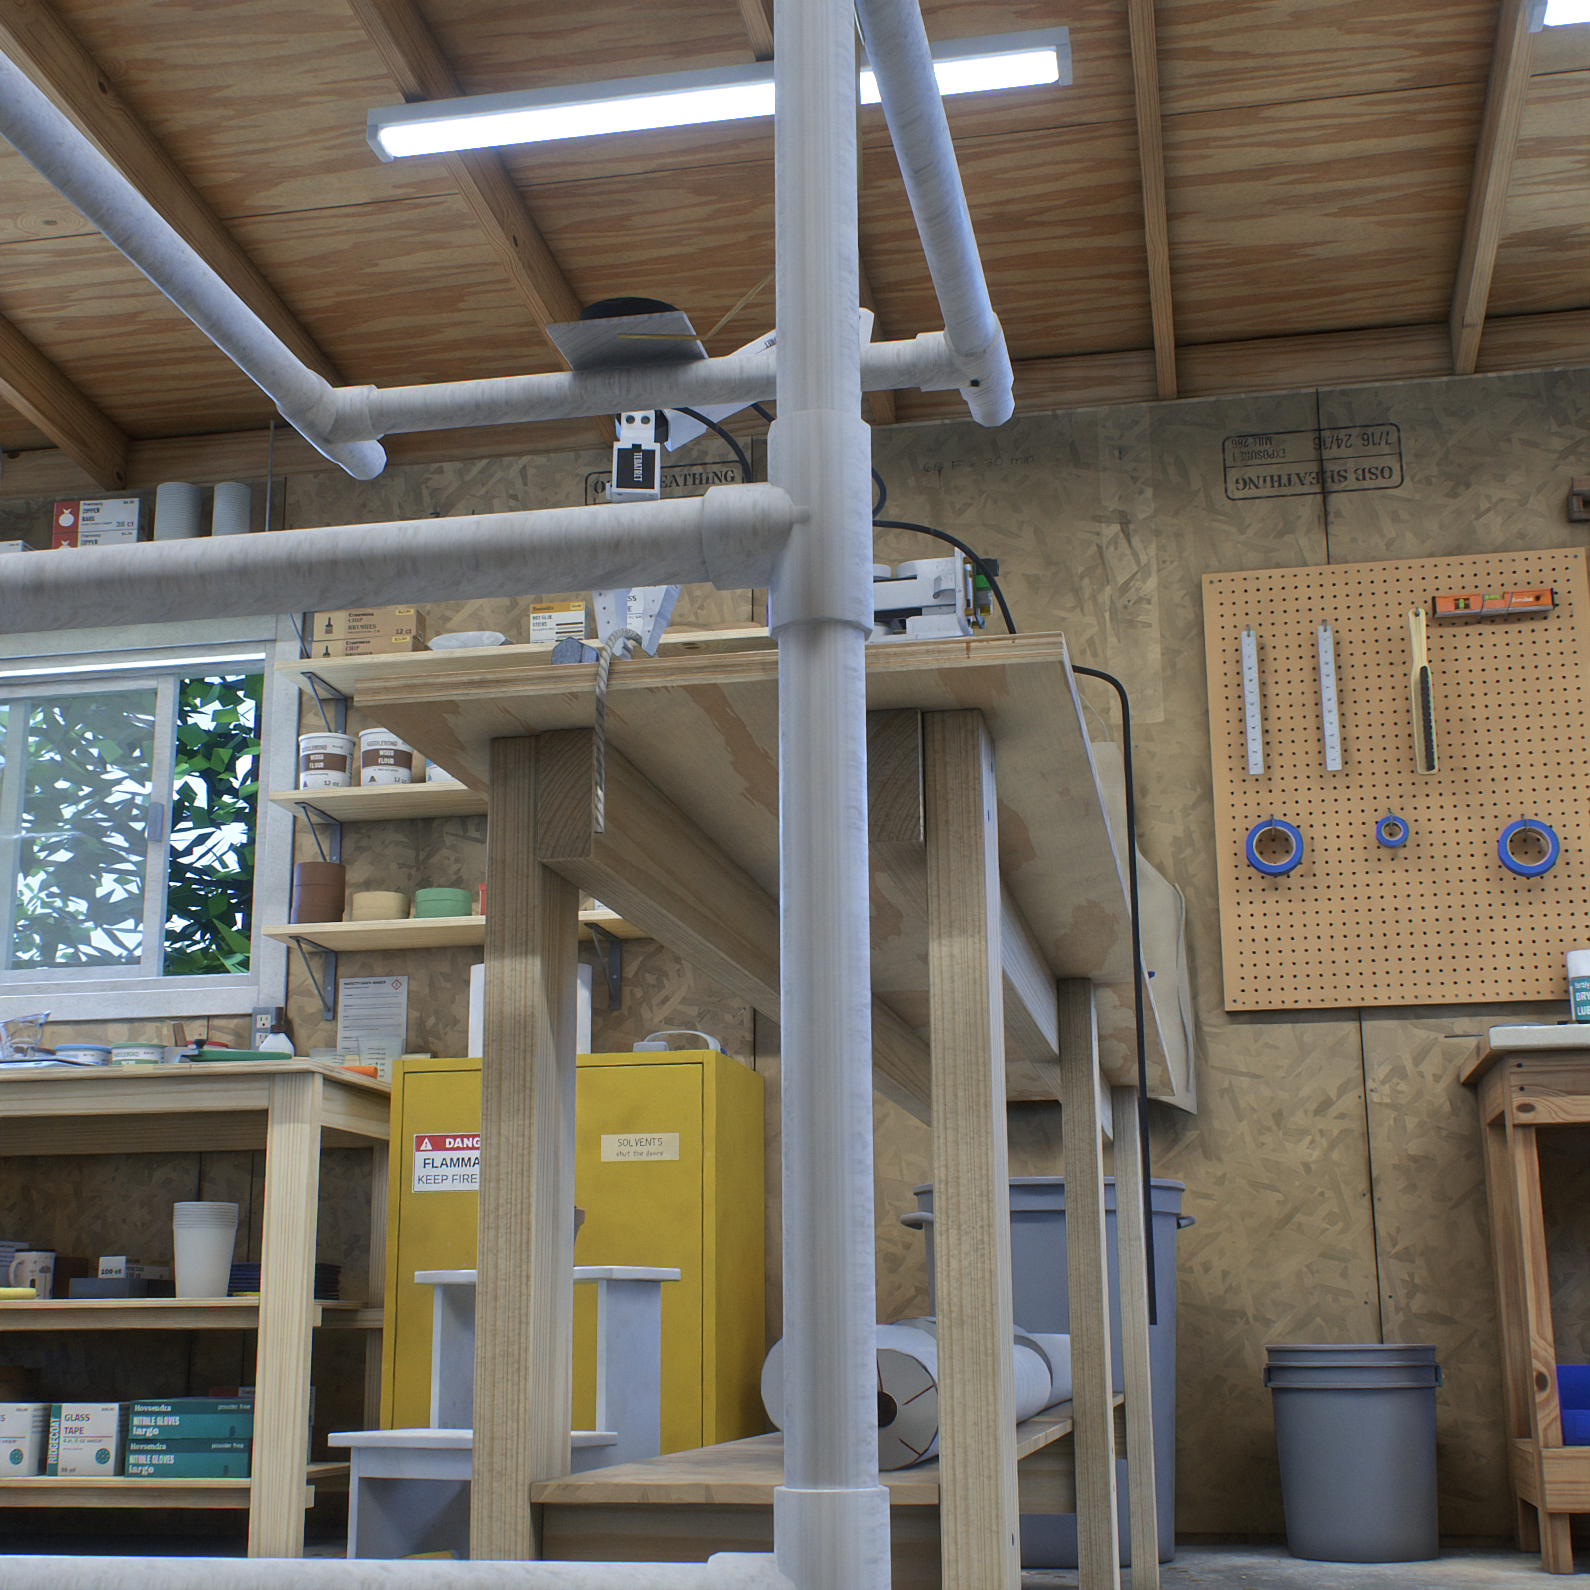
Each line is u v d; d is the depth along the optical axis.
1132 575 4.660
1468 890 4.354
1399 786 4.427
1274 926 4.411
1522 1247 3.744
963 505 4.770
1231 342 4.759
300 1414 3.969
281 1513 3.933
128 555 0.719
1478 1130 4.270
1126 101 3.978
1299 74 3.901
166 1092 4.160
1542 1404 3.681
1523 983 4.293
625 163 4.171
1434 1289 4.220
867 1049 0.644
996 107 3.998
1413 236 4.382
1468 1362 4.178
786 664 0.669
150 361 4.893
